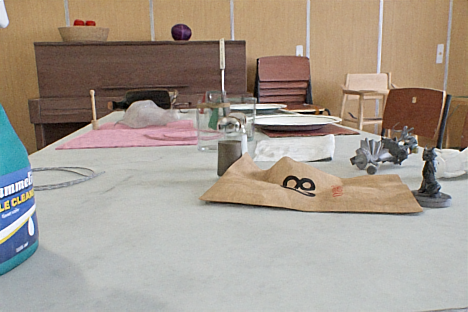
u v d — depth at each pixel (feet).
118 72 9.694
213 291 0.915
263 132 3.494
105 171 2.155
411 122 5.866
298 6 11.298
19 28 10.452
